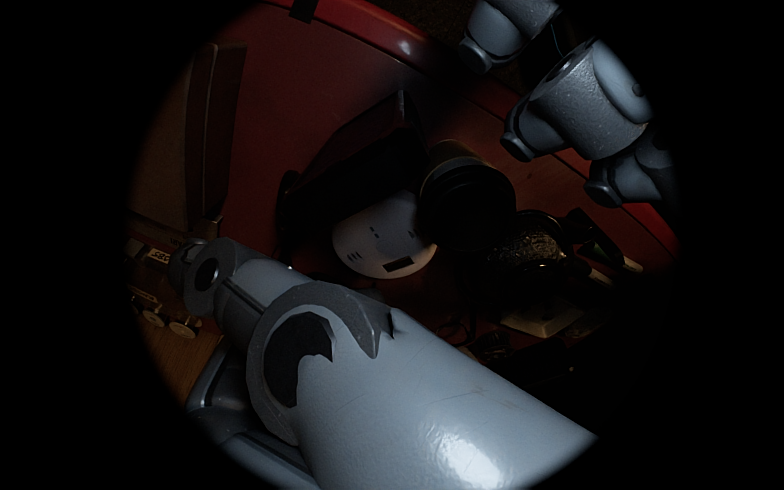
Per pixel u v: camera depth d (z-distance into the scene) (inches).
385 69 7.48
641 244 12.36
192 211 7.77
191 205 7.58
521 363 18.68
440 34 31.52
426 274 13.58
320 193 3.99
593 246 11.70
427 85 7.79
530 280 9.10
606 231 11.75
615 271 13.74
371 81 7.70
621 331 62.05
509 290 9.58
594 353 64.52
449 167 6.16
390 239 9.97
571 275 13.84
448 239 6.62
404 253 10.49
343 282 13.95
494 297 10.27
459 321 16.63
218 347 2.13
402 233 9.80
